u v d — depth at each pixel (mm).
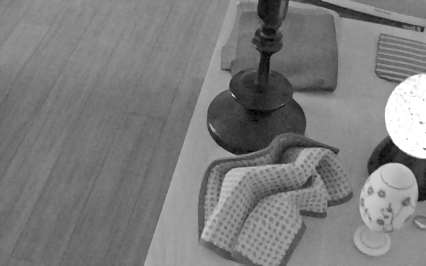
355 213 766
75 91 2209
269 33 748
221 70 939
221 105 847
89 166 1972
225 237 710
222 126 826
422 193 774
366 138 858
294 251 723
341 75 949
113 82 2253
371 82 943
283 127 823
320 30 972
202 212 749
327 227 749
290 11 1020
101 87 2231
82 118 2118
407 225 757
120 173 1960
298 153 757
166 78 2284
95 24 2491
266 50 755
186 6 2611
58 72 2276
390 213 655
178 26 2509
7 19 2489
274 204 721
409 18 1066
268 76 801
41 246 1753
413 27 1559
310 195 739
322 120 878
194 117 867
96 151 2018
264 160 758
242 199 726
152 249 714
